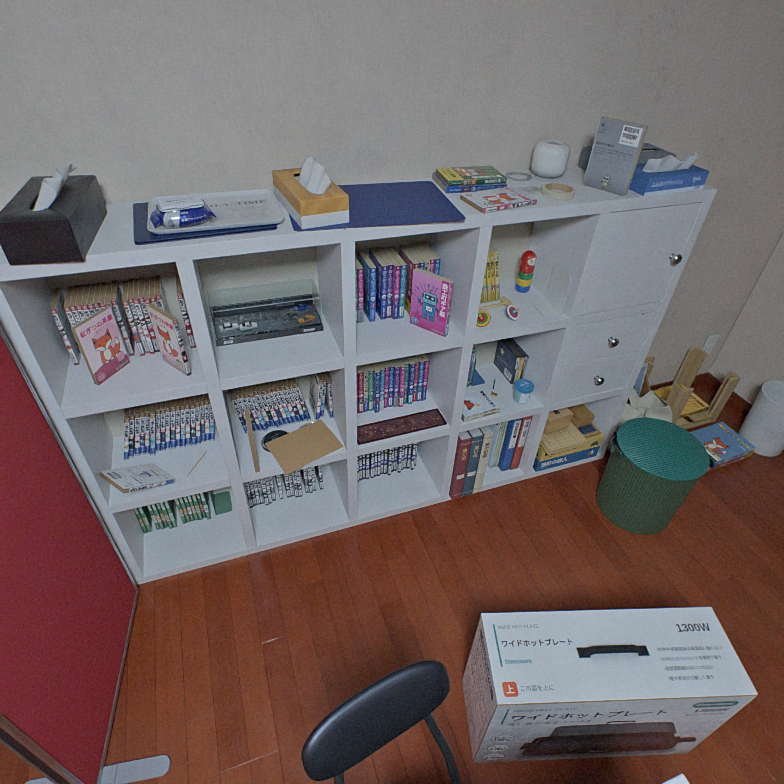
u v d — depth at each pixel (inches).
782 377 93.77
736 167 76.47
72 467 52.55
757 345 97.05
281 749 56.03
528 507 82.06
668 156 58.10
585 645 49.62
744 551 77.29
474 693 54.82
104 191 50.97
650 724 50.47
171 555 71.81
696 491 85.83
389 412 73.69
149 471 62.05
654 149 66.16
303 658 63.32
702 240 83.48
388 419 72.13
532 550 76.10
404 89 54.51
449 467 77.32
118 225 47.40
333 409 71.30
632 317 70.60
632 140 55.14
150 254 44.23
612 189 58.76
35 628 43.45
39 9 41.63
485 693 49.91
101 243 44.45
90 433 58.38
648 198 58.74
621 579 73.03
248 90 49.85
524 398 75.13
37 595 44.20
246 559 73.29
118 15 43.44
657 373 102.12
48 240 40.36
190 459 65.61
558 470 88.27
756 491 86.30
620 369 76.90
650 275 66.74
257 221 48.10
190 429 67.98
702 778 55.41
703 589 72.31
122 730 56.85
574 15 55.71
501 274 73.22
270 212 49.81
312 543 75.66
